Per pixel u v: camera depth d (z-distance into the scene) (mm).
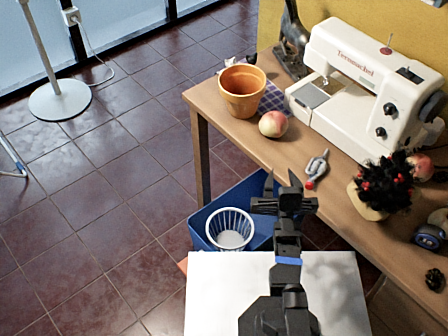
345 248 1953
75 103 2483
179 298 1799
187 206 2083
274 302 1095
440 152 1314
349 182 1239
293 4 1419
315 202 1004
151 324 1731
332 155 1301
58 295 1801
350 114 1304
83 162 2244
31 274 1857
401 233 1137
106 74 2680
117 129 2392
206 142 1640
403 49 1408
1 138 2317
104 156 2270
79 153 2281
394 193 1051
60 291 1812
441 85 1094
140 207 2076
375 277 1868
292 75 1504
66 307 1770
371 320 1295
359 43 1168
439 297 1030
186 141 2343
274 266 902
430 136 1296
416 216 1170
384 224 1153
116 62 2754
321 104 1334
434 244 1074
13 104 2504
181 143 2334
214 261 1253
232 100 1293
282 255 928
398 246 1113
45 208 2066
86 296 1800
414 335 1159
